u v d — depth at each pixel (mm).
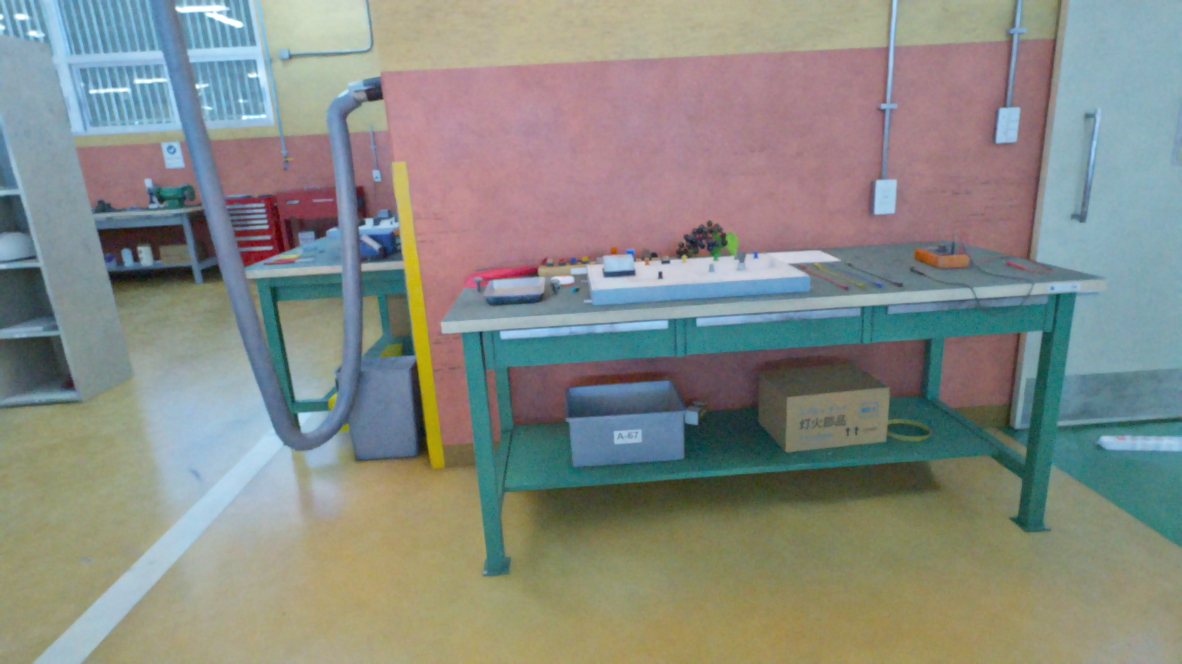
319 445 2526
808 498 2287
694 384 2619
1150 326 2604
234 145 7440
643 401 2437
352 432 2711
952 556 1938
